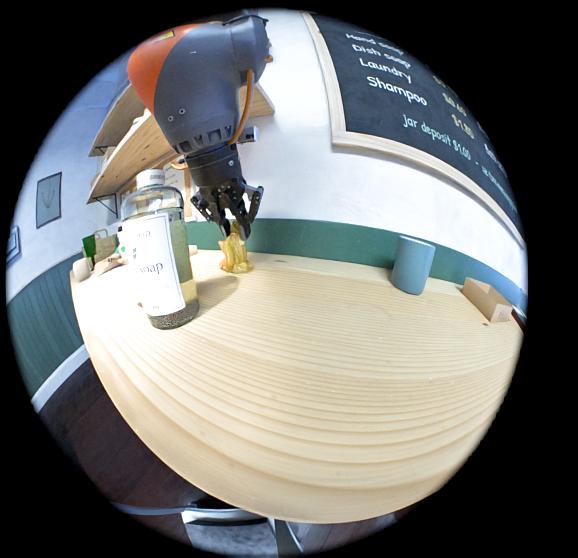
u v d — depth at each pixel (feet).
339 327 0.532
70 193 1.595
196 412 0.269
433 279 0.894
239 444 0.214
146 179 0.351
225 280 0.923
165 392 0.299
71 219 1.955
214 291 0.800
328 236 1.186
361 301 0.679
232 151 0.521
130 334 0.467
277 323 0.571
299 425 0.251
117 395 0.238
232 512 0.528
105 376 0.272
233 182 0.641
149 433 0.187
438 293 0.681
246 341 0.491
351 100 0.613
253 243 1.443
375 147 0.735
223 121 0.369
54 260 1.567
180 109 0.261
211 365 0.399
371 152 0.813
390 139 0.661
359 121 0.696
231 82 0.251
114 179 1.410
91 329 0.434
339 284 0.849
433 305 0.573
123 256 1.486
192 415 0.260
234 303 0.697
